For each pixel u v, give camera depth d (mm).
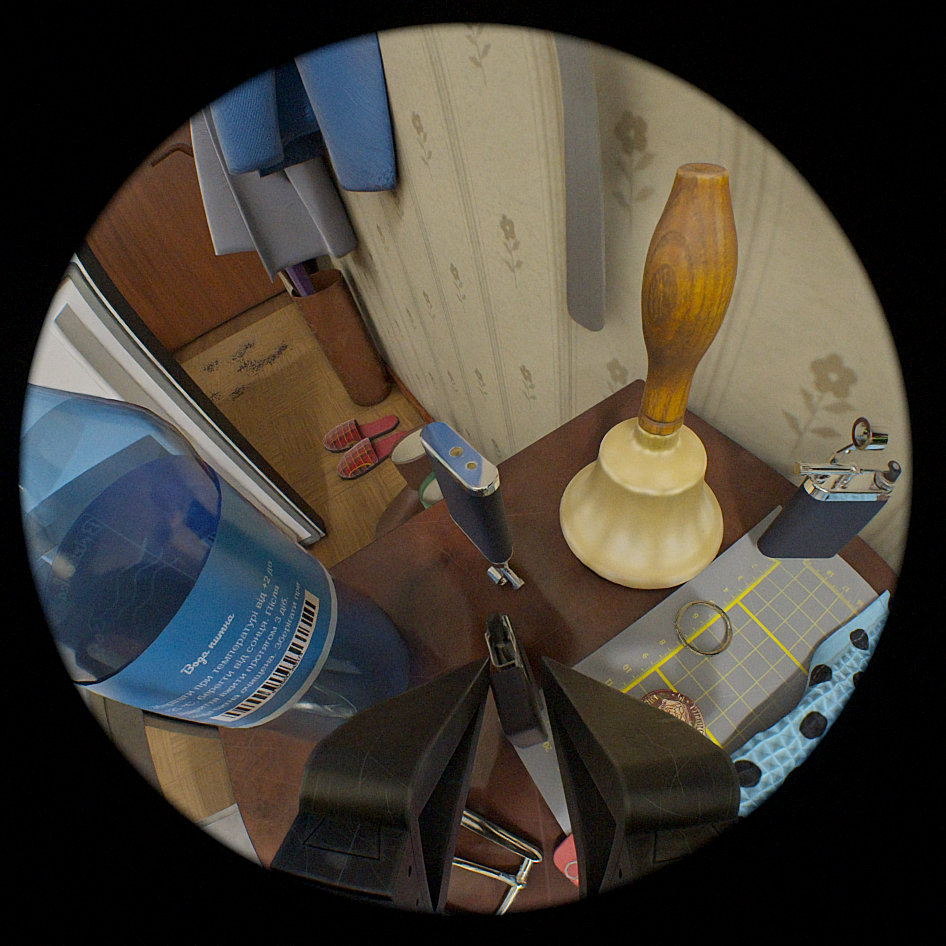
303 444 1288
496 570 190
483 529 143
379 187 434
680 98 138
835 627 145
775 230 142
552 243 278
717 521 181
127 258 1634
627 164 186
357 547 992
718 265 90
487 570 203
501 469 241
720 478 205
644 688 153
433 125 315
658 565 172
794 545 155
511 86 216
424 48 252
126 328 505
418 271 567
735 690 143
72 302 441
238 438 739
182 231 1705
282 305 2044
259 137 352
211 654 77
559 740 98
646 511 159
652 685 153
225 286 1977
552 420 443
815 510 133
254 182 640
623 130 175
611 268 242
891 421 134
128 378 546
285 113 394
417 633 190
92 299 447
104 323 476
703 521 173
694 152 152
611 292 255
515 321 395
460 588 200
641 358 264
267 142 362
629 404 251
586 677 102
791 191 124
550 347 363
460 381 686
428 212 427
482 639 182
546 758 145
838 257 123
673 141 157
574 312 265
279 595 95
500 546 153
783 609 157
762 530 180
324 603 116
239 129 336
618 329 269
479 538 155
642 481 152
